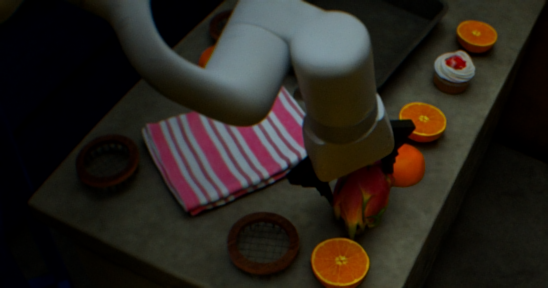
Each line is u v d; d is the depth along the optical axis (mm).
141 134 884
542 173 2244
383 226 895
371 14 1135
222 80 543
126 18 510
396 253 877
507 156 2248
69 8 1475
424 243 902
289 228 825
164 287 891
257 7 570
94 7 514
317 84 581
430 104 1044
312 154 724
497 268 1987
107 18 526
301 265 833
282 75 590
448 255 1970
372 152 765
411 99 1041
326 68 563
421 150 985
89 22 1587
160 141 855
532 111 2127
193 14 2128
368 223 833
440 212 945
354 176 833
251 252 826
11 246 1636
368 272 851
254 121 586
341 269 806
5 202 1562
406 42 1111
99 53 1712
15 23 1304
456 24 1179
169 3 1948
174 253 798
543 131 2177
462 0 1228
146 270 802
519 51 1180
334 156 729
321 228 870
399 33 1121
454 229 2027
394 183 932
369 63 594
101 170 836
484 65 1130
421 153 982
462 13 1203
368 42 578
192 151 874
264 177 869
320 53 562
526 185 2196
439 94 1062
